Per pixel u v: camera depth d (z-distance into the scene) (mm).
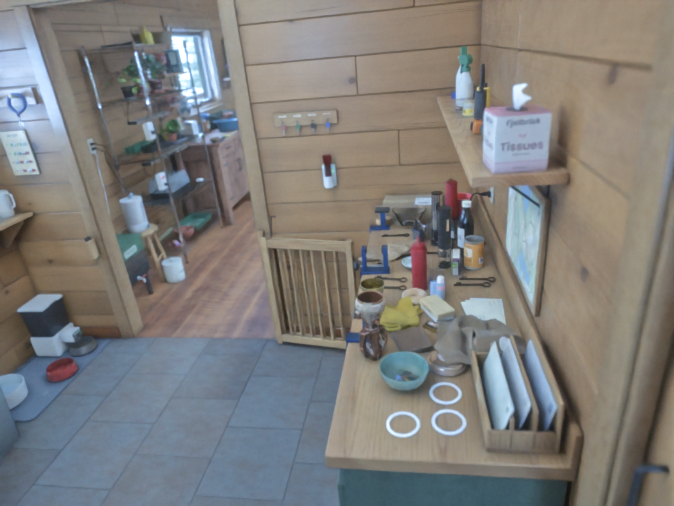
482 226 2163
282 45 2337
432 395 1197
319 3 2236
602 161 815
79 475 2203
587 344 908
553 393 1002
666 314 651
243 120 2506
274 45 2342
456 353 1292
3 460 2330
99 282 3109
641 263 648
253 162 2597
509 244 1557
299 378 2703
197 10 5751
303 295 2930
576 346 971
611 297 789
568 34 975
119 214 4145
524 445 1005
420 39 2240
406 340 1399
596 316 859
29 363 3078
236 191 5329
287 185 2641
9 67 2581
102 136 3943
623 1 720
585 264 906
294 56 2351
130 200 3806
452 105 2005
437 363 1275
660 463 723
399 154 2486
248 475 2118
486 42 2038
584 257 911
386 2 2195
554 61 1076
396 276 1815
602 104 809
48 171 2816
